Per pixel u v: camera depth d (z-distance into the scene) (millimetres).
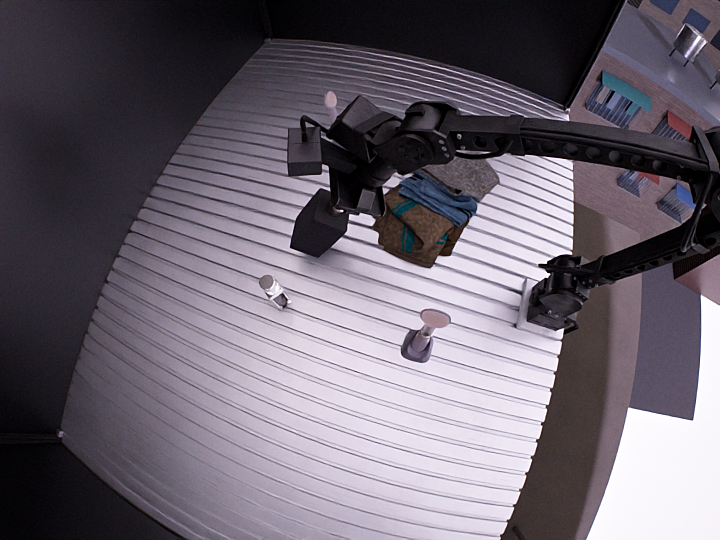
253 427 641
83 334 698
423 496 587
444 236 725
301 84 976
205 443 636
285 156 866
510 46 835
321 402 672
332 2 881
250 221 801
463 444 633
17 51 274
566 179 838
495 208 813
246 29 935
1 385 411
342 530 562
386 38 980
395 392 665
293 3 910
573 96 880
